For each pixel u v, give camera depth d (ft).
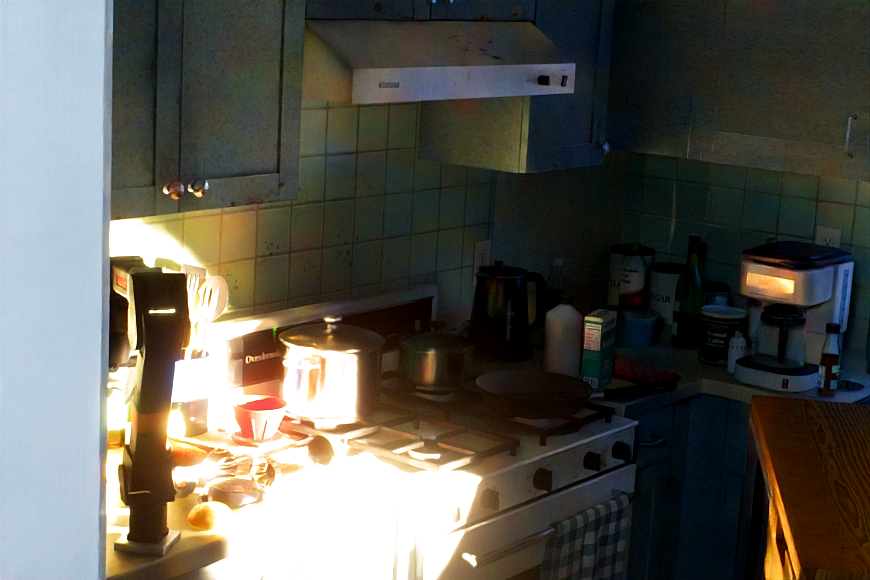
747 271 12.491
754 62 13.253
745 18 13.252
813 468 9.719
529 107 12.076
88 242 2.298
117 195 9.070
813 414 10.940
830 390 12.375
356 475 9.923
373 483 9.787
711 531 13.098
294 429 10.856
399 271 12.878
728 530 12.924
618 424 11.688
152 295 8.167
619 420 11.795
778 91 13.153
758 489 12.705
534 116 12.144
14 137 2.166
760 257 12.400
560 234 14.644
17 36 2.142
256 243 11.533
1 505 2.258
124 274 8.451
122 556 8.397
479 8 11.383
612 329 12.352
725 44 13.396
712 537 13.099
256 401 10.501
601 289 15.243
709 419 12.972
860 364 13.550
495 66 10.979
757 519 12.775
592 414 11.481
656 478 12.679
